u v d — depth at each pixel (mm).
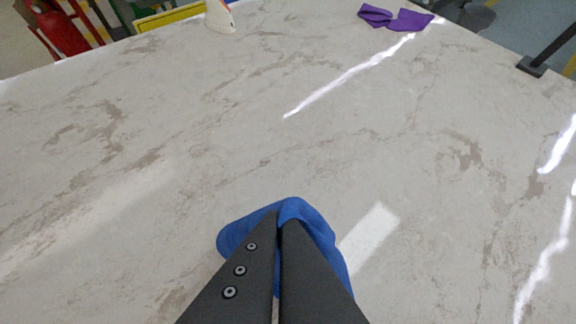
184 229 322
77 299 272
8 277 279
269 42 569
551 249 339
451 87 521
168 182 357
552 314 295
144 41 540
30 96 431
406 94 499
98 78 466
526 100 514
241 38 570
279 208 115
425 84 521
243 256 79
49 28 980
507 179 399
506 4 2393
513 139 449
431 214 356
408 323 280
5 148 371
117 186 349
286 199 122
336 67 533
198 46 543
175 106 440
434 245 332
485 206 369
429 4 1666
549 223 361
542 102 513
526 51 1939
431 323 282
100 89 451
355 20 650
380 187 376
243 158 388
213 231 323
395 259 318
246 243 86
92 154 375
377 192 371
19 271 283
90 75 470
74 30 1043
